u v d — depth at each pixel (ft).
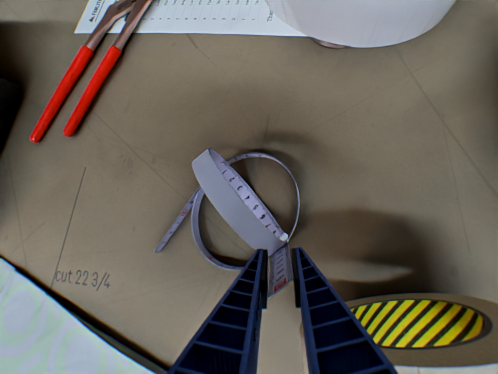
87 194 0.875
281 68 0.920
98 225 0.831
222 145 0.861
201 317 0.695
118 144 0.920
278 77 0.910
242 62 0.952
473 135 0.744
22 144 0.991
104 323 0.723
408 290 0.641
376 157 0.773
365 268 0.678
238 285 0.360
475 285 0.618
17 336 0.733
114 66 1.041
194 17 1.055
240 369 0.207
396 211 0.714
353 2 0.692
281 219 0.757
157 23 1.076
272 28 0.980
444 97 0.797
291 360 0.627
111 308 0.736
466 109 0.773
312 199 0.763
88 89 0.963
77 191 0.884
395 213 0.712
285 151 0.823
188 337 0.681
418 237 0.681
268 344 0.648
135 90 0.985
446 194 0.705
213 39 1.005
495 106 0.760
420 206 0.707
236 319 0.293
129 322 0.715
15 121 1.037
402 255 0.673
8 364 0.712
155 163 0.875
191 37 1.025
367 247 0.695
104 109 0.980
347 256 0.696
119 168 0.889
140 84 0.990
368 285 0.662
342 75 0.877
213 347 0.233
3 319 0.757
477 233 0.657
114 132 0.939
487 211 0.671
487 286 0.613
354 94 0.849
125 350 0.676
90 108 0.992
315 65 0.904
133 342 0.695
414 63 0.851
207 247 0.761
